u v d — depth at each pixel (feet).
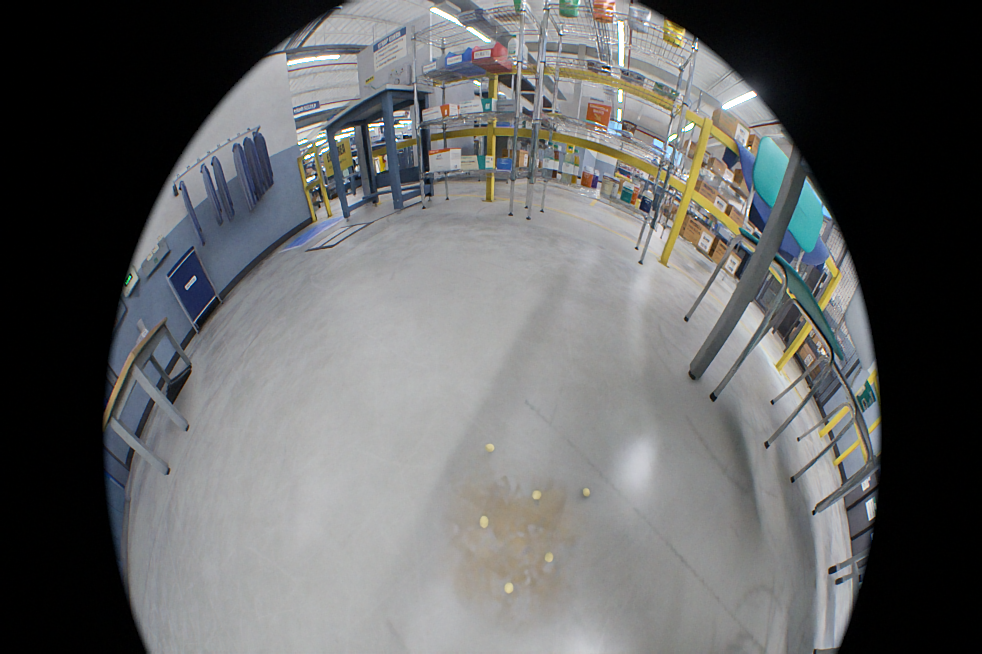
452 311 1.840
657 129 13.068
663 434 1.353
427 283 2.095
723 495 1.127
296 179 4.374
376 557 0.969
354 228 3.773
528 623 0.870
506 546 1.034
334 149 2.650
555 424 1.349
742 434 1.413
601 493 1.159
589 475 1.207
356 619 0.814
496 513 1.106
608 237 3.602
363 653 0.739
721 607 0.764
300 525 0.983
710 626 0.726
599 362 1.627
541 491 1.162
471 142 7.403
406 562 0.974
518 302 1.937
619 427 1.360
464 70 1.527
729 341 2.334
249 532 0.888
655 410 1.448
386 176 4.293
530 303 1.941
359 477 1.151
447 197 4.548
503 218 3.464
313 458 1.181
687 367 1.751
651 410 1.445
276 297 2.443
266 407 1.357
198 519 0.781
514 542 1.042
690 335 2.084
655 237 5.168
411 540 1.024
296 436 1.245
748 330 3.050
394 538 1.021
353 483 1.132
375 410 1.356
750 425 1.485
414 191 3.936
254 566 0.800
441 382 1.466
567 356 1.629
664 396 1.523
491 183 4.018
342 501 1.079
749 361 2.208
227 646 0.456
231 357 1.781
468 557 1.005
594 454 1.267
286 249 4.476
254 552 0.840
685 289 2.957
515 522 1.088
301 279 2.613
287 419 1.307
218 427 1.235
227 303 3.305
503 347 1.636
